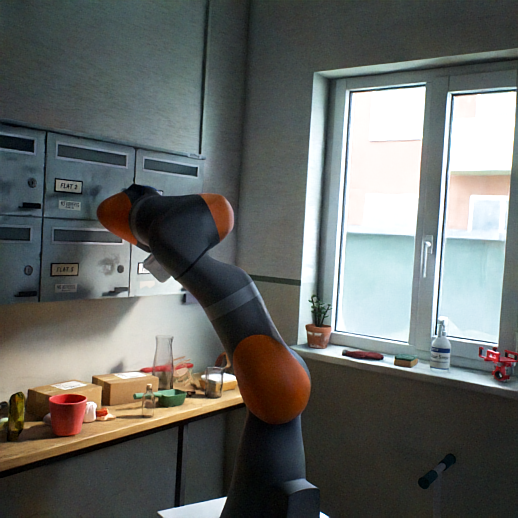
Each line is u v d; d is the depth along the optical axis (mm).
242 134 2853
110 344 2339
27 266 1757
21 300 1752
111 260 1990
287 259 2710
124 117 2317
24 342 2057
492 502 2197
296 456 1525
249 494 1493
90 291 1935
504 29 2179
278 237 2738
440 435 2308
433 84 2436
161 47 2435
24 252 1750
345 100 2689
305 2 2660
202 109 2627
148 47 2384
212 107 2685
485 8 2217
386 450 2434
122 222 1826
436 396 2318
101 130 2240
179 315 2615
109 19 2234
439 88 2421
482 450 2218
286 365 1455
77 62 2142
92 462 2311
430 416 2331
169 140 2502
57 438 1806
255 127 2814
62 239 1846
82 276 1908
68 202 1850
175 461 2656
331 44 2585
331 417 2579
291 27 2701
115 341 2357
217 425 2856
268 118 2771
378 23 2460
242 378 1464
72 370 2213
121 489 2430
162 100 2458
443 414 2302
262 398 1435
